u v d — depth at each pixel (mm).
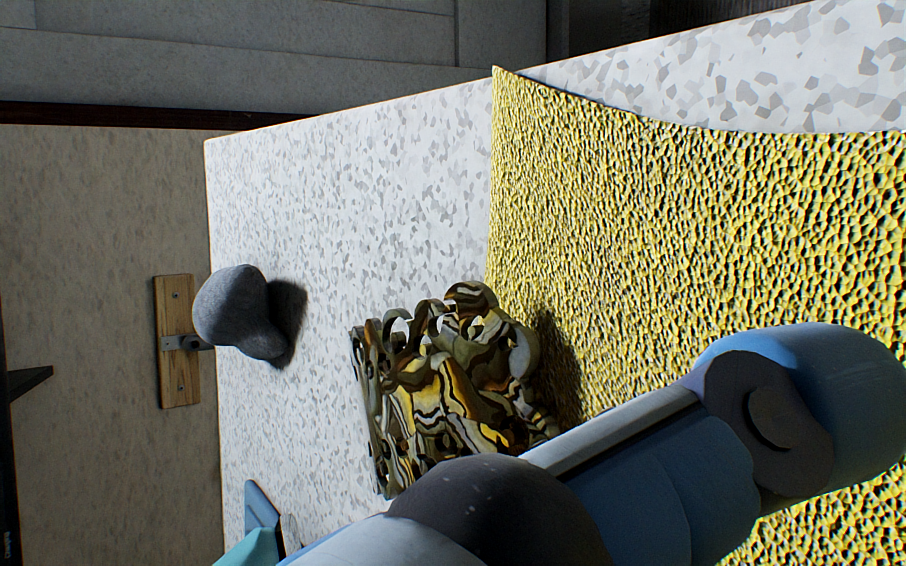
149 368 959
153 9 1116
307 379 288
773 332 77
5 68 1013
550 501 53
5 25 1010
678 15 1227
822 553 113
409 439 187
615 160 141
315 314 276
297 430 301
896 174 100
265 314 307
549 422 156
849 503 109
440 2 1374
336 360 263
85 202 904
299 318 291
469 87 182
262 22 1203
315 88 1246
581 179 149
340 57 1265
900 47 99
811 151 109
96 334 922
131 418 953
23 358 883
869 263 103
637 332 140
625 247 141
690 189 127
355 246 243
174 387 960
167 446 979
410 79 1340
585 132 146
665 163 131
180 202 961
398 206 216
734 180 120
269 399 328
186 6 1140
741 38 118
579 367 154
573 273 154
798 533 116
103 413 935
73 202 897
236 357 366
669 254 132
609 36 1365
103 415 935
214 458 1014
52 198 885
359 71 1285
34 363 890
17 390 797
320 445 282
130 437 954
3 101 986
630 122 137
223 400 391
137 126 1053
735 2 1138
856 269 105
